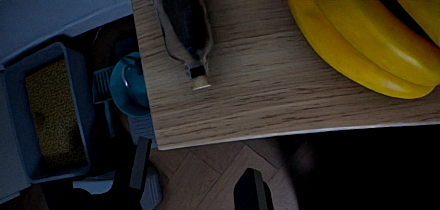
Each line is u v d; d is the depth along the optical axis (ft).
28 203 4.728
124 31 3.324
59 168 4.235
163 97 0.932
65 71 3.591
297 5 0.657
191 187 3.779
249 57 0.824
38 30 2.958
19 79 3.760
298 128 0.856
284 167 3.389
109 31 3.369
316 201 3.416
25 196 4.695
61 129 3.851
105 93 3.665
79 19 3.007
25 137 3.918
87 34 3.453
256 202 0.528
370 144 3.042
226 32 0.815
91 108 3.691
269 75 0.827
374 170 3.118
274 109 0.856
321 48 0.679
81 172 3.643
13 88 3.685
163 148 0.992
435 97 0.714
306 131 0.855
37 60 3.470
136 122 3.657
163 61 0.892
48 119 3.911
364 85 0.695
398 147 2.963
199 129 0.937
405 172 3.023
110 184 3.106
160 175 3.840
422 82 0.590
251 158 3.457
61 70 3.602
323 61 0.774
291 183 3.427
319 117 0.829
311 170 3.316
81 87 3.494
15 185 4.246
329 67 0.775
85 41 3.492
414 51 0.525
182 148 3.639
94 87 3.608
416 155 2.772
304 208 3.482
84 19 2.994
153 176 3.680
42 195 4.558
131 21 3.260
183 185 3.799
